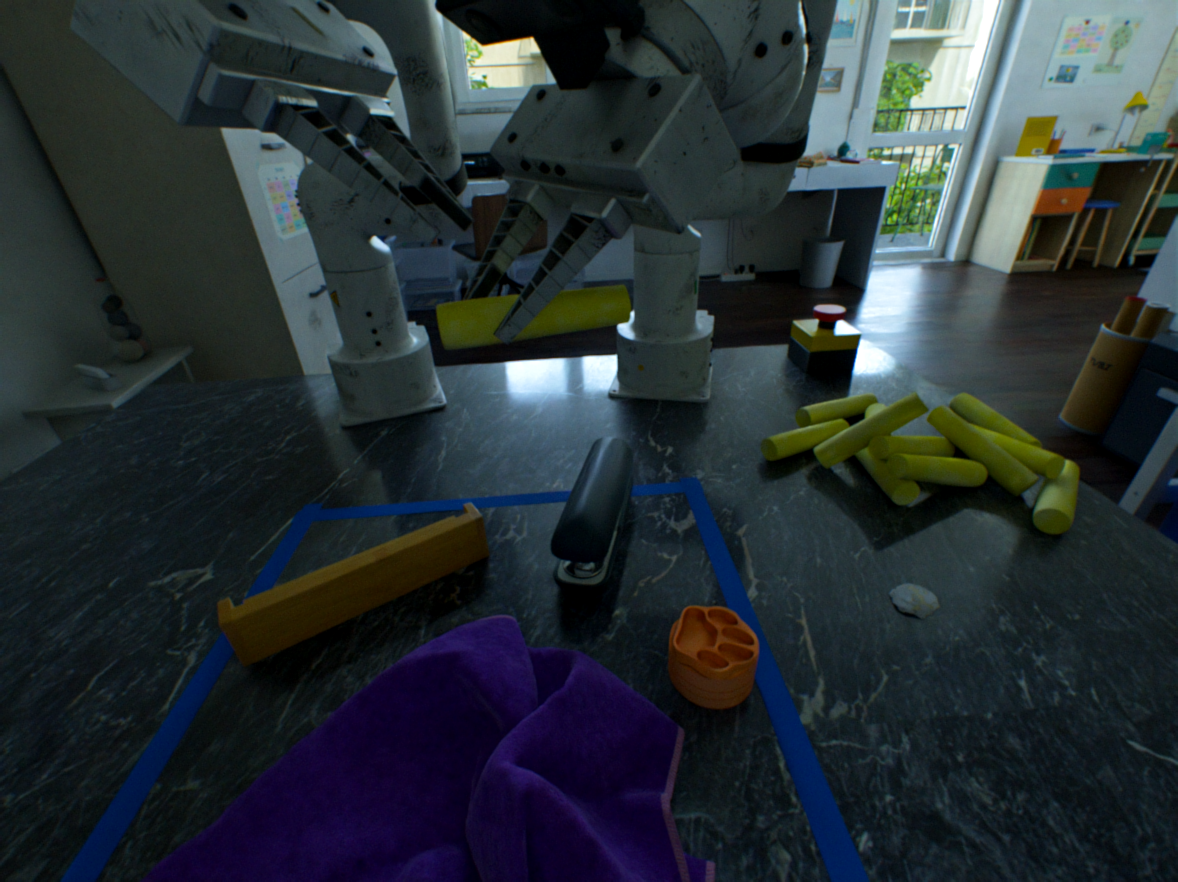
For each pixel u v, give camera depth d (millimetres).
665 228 253
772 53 276
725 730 303
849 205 3671
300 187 553
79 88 1308
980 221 3989
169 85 199
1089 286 3423
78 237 1481
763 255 4042
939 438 513
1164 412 1588
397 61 470
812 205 3880
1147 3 3388
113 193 1428
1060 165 3401
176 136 1371
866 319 3038
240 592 412
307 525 480
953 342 2683
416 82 475
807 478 513
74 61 1281
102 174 1404
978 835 255
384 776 285
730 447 567
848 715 308
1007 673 327
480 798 245
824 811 266
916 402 470
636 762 286
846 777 279
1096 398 1830
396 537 461
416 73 469
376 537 462
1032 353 2523
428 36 456
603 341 2895
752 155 541
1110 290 3332
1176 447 1283
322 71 249
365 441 609
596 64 246
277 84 218
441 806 273
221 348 1662
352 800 275
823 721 306
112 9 190
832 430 553
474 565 427
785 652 346
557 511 483
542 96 292
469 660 311
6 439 1257
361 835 259
